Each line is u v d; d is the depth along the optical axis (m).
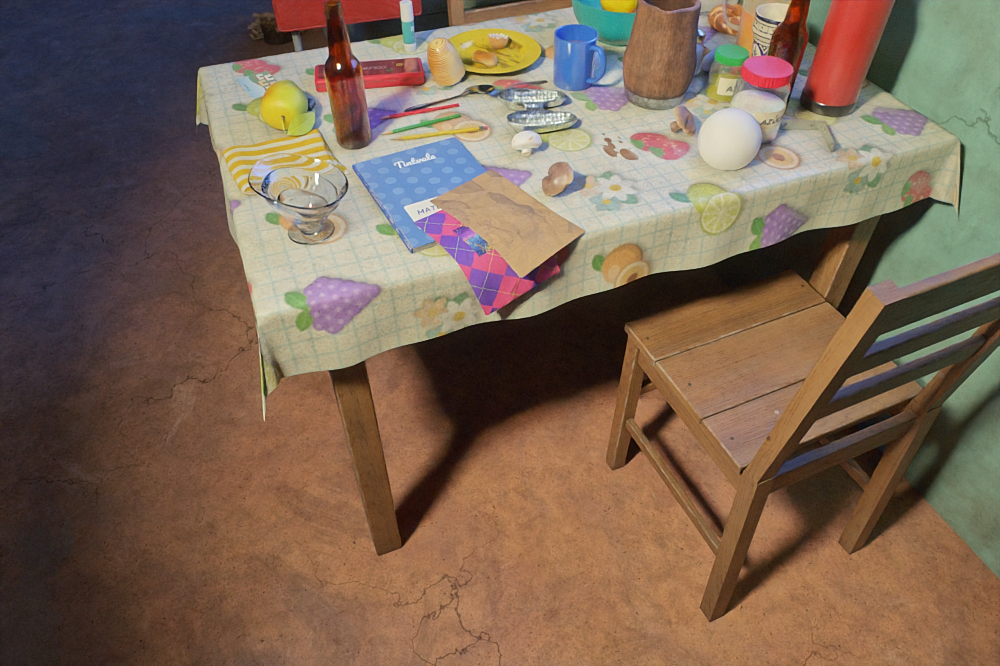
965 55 1.262
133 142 2.655
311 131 1.247
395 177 1.148
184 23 3.378
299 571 1.503
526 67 1.434
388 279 0.993
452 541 1.552
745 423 1.212
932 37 1.311
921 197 1.333
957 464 1.519
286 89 1.220
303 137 1.234
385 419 1.778
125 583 1.483
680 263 1.187
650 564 1.518
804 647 1.400
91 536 1.555
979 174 1.298
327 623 1.428
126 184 2.469
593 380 1.869
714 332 1.361
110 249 2.226
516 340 1.967
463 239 1.040
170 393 1.833
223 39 3.261
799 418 0.983
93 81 2.978
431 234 1.045
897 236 1.503
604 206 1.113
